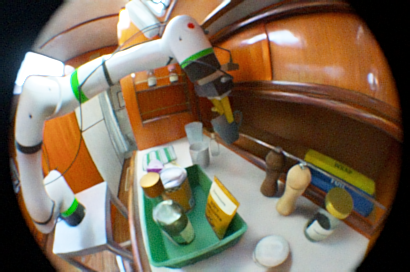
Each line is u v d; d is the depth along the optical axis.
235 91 0.386
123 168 2.101
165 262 0.111
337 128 0.289
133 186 0.344
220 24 0.290
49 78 0.092
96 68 0.194
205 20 0.260
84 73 0.192
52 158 0.379
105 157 1.418
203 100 0.749
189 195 0.274
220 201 0.193
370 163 0.143
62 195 0.214
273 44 0.228
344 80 0.111
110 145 1.756
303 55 0.174
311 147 0.428
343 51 0.081
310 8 0.074
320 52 0.133
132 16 0.321
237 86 0.369
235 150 0.495
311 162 0.310
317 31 0.108
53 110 0.127
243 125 0.808
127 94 0.528
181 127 0.740
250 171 0.407
